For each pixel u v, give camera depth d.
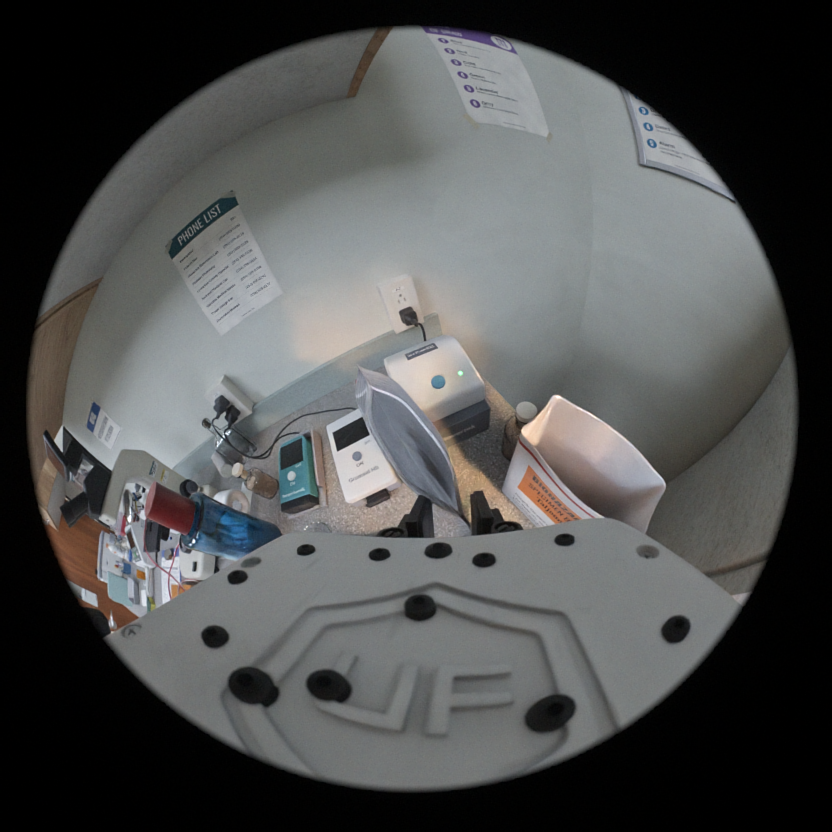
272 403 0.474
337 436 0.364
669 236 0.167
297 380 0.469
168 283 0.192
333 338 0.451
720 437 0.198
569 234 0.421
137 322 0.183
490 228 0.377
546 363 0.832
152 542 0.164
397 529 0.082
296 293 0.351
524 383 0.866
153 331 0.223
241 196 0.171
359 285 0.392
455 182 0.281
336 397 0.506
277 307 0.352
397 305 0.416
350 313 0.427
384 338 0.482
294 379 0.478
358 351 0.479
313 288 0.359
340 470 0.325
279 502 0.361
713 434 0.230
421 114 0.143
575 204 0.341
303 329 0.408
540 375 0.877
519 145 0.207
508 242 0.413
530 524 0.242
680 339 0.306
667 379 0.410
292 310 0.371
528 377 0.848
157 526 0.187
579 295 0.618
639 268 0.342
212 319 0.296
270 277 0.306
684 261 0.167
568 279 0.549
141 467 0.212
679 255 0.172
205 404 0.399
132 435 0.295
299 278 0.334
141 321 0.190
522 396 0.934
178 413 0.367
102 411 0.183
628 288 0.428
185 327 0.270
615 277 0.455
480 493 0.108
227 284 0.271
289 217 0.244
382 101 0.105
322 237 0.297
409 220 0.326
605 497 0.157
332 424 0.384
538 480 0.169
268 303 0.338
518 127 0.162
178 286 0.211
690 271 0.164
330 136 0.149
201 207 0.140
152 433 0.342
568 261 0.495
